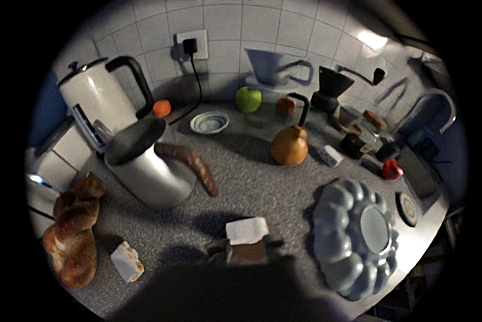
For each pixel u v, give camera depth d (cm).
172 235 14.5
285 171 22.7
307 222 17.1
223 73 31.2
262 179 21.4
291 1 14.0
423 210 16.3
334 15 14.7
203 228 15.8
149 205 15.0
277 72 16.4
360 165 25.5
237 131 28.9
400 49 14.3
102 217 13.4
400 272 9.2
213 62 28.0
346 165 25.0
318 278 11.9
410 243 12.1
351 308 8.0
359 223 14.0
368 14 10.7
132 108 21.6
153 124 15.3
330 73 18.2
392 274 9.2
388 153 23.8
